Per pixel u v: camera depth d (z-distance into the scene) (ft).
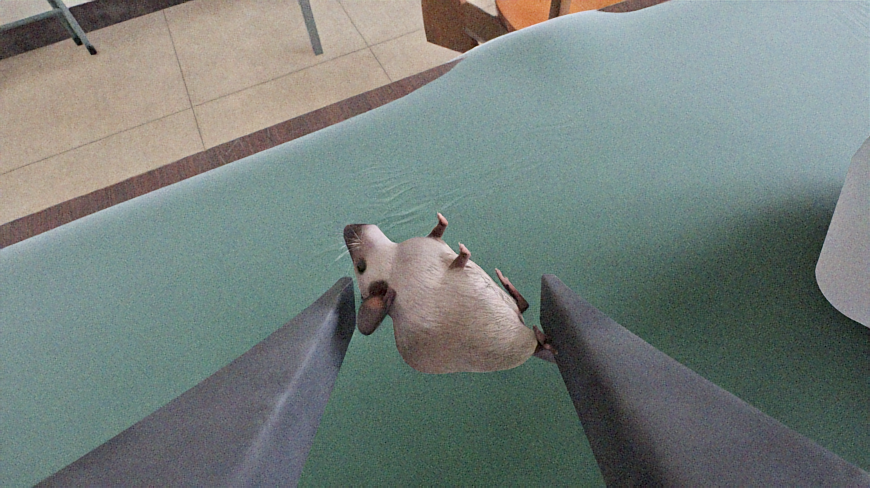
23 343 1.078
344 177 1.288
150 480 0.210
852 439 0.904
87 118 5.033
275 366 0.306
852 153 1.260
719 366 0.987
